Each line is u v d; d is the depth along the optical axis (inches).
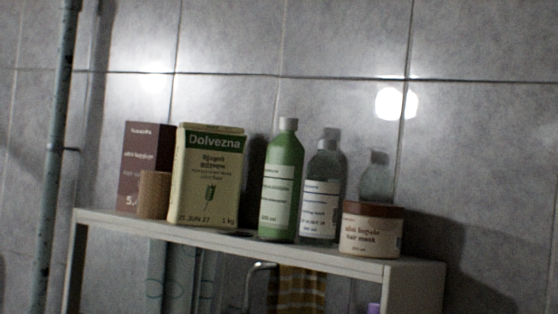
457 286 47.10
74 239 58.09
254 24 57.72
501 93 46.45
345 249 46.22
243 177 57.20
